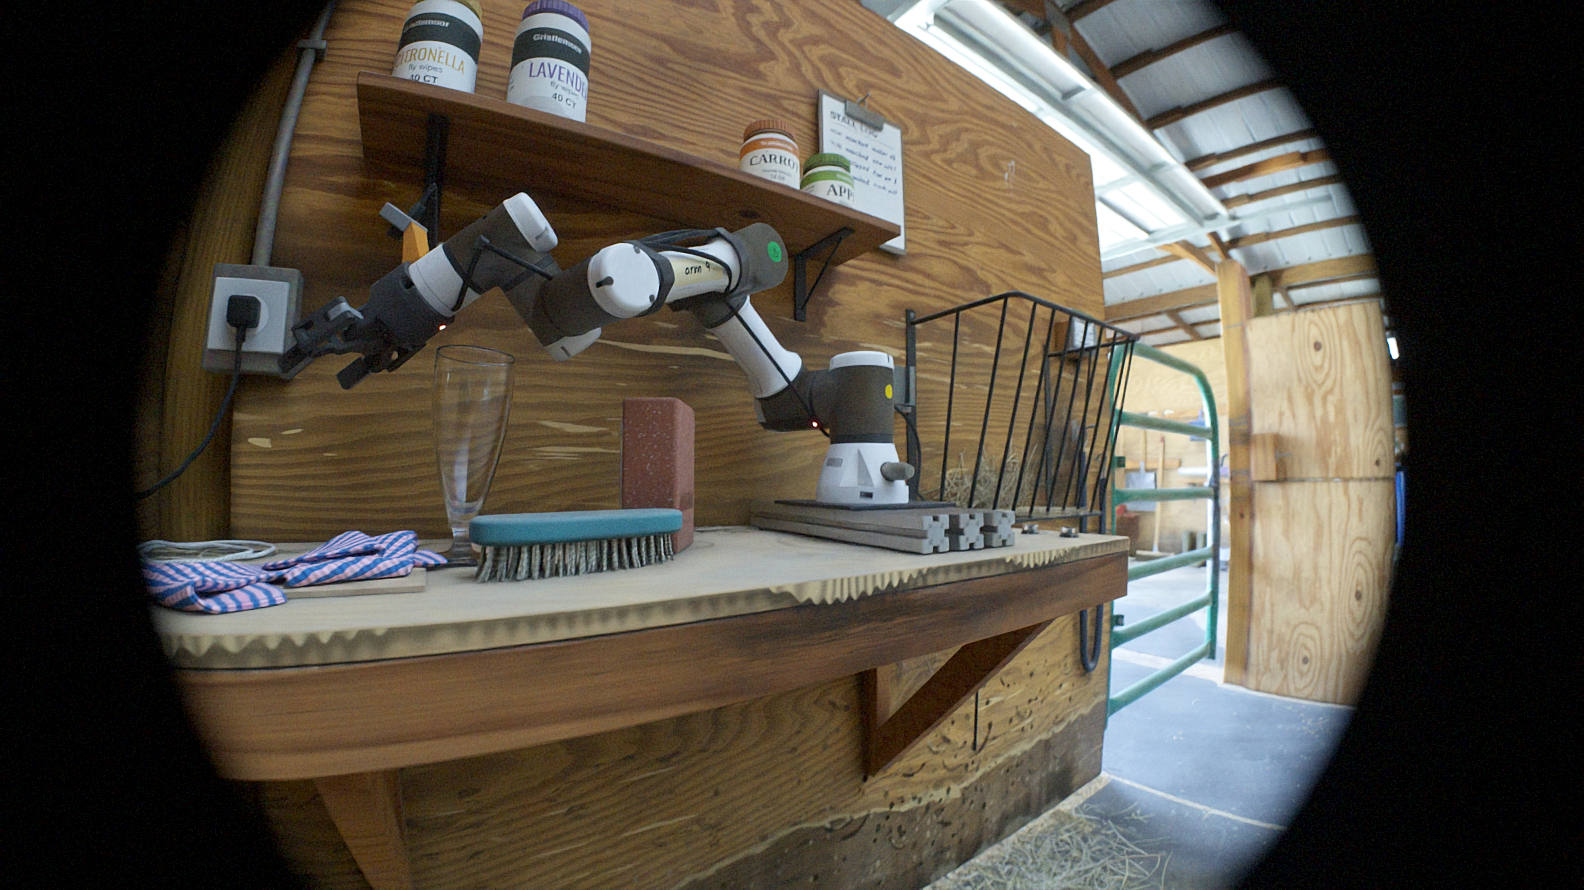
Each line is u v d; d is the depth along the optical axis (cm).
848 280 107.2
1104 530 154.0
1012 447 134.6
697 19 90.5
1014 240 138.7
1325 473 192.3
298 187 59.7
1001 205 136.3
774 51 99.3
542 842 73.3
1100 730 158.5
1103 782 155.2
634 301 48.1
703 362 89.7
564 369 77.8
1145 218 370.1
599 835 77.8
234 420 56.3
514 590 38.4
